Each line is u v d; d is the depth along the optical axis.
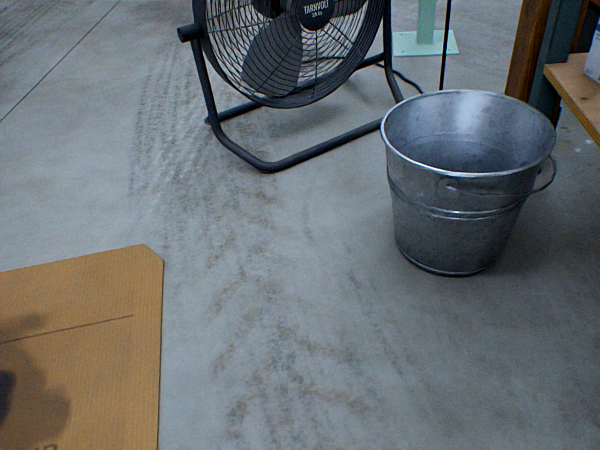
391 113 0.830
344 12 1.221
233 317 0.835
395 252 0.915
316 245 0.949
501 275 0.851
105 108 1.479
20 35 2.073
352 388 0.716
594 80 0.839
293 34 1.152
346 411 0.691
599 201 0.969
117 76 1.653
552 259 0.867
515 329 0.766
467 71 1.444
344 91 1.420
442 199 0.732
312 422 0.683
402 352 0.754
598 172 1.037
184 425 0.697
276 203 1.058
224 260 0.941
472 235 0.775
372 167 1.126
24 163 1.281
